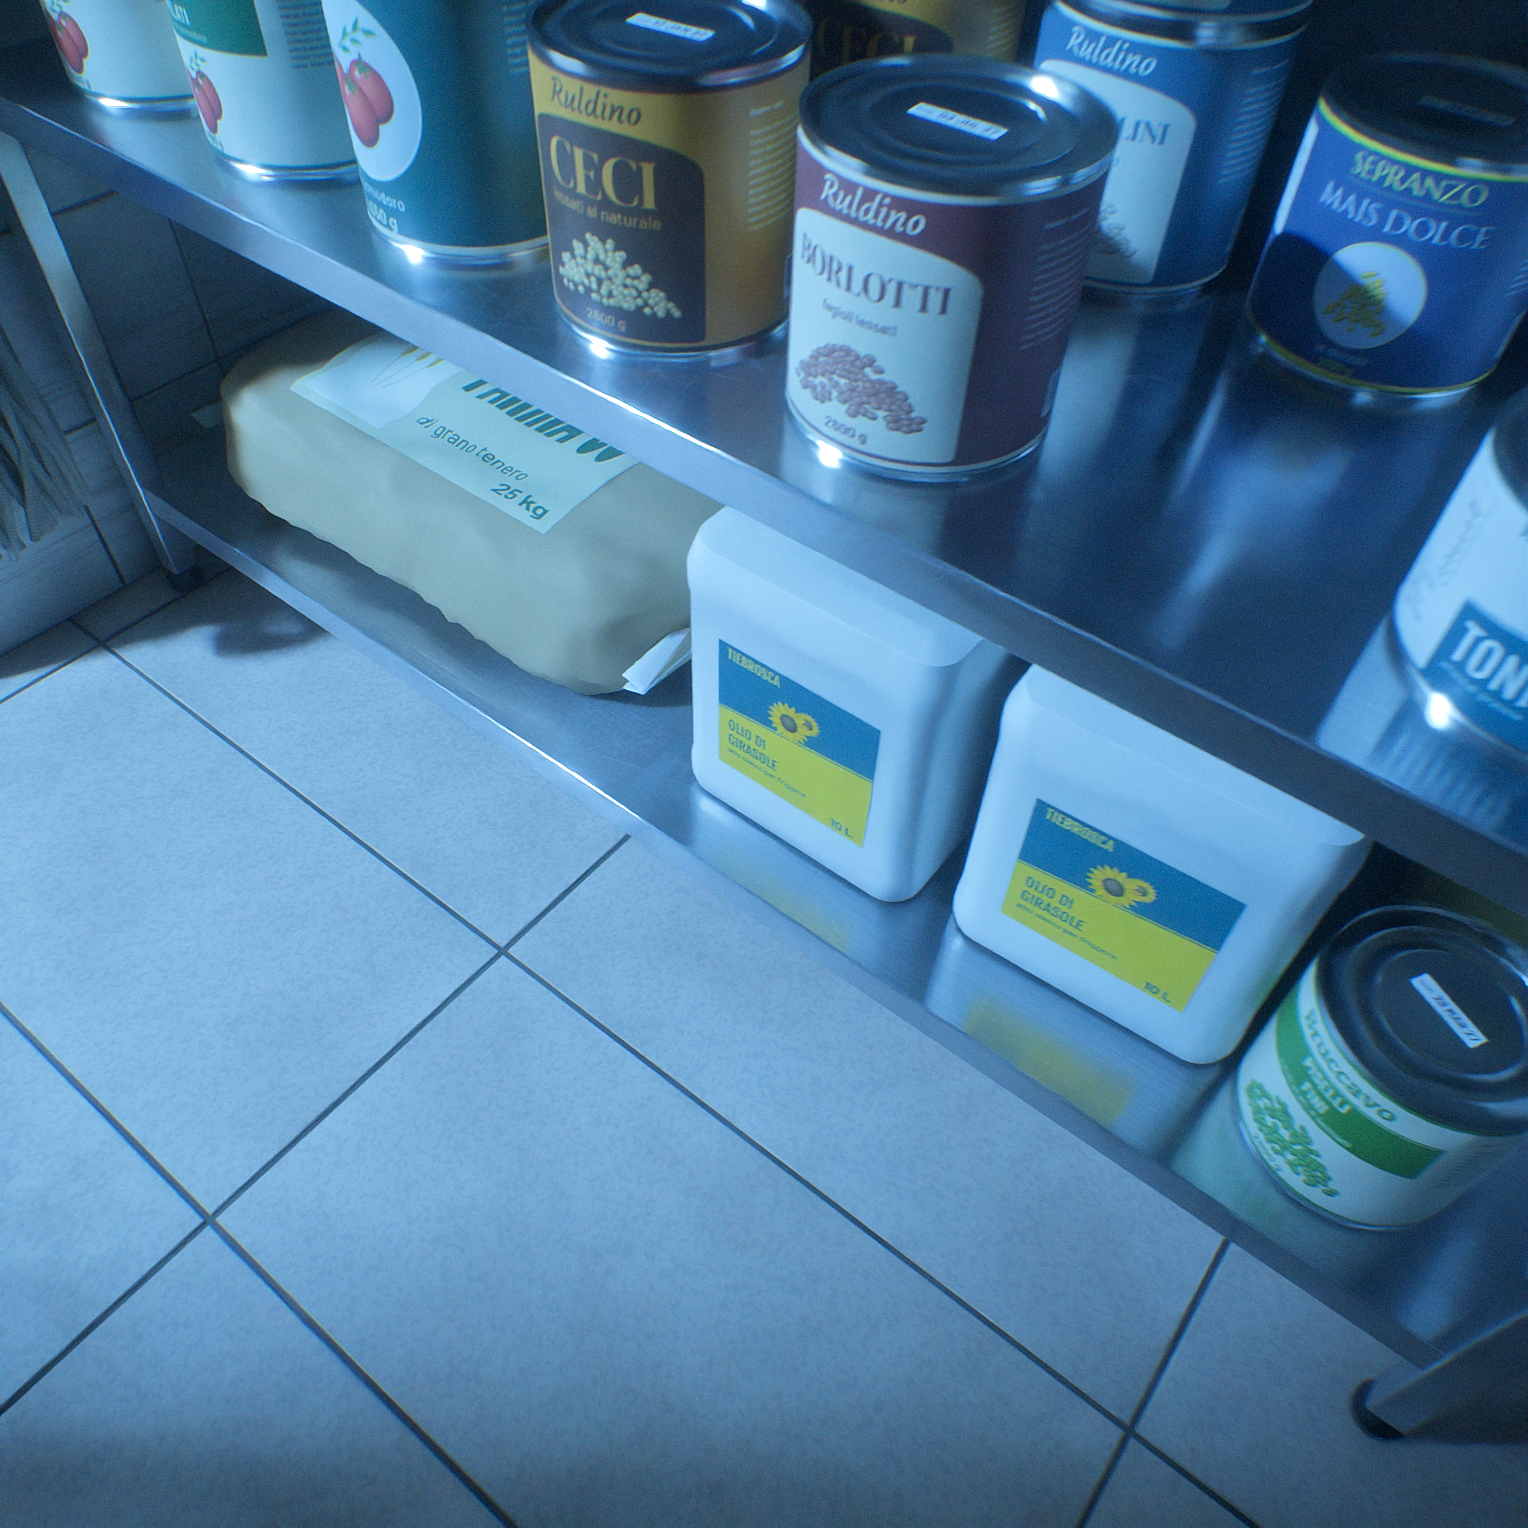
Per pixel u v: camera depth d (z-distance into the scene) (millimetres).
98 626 1345
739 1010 1058
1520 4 732
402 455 1091
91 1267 900
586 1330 883
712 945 1101
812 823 944
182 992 1051
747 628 843
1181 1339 894
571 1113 991
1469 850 519
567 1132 980
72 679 1290
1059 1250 932
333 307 1428
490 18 693
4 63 986
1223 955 775
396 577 1131
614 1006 1057
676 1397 856
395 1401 849
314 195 852
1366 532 640
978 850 864
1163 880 763
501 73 717
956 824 946
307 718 1265
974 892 893
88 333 1152
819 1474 827
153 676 1297
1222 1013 813
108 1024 1029
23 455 1095
